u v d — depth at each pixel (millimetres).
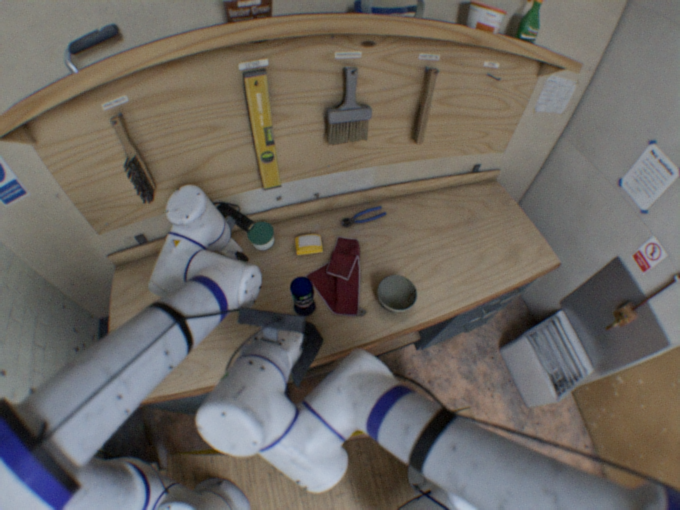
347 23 471
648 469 820
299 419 381
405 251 1110
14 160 462
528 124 1165
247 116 739
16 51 276
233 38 424
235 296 499
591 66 898
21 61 301
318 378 1610
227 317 909
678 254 762
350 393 403
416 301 989
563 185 1399
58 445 142
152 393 730
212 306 433
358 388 402
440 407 339
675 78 543
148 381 281
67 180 607
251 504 635
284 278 1010
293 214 1153
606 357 1246
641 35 595
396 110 893
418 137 944
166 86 565
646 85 692
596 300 1305
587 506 142
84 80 341
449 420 305
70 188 632
